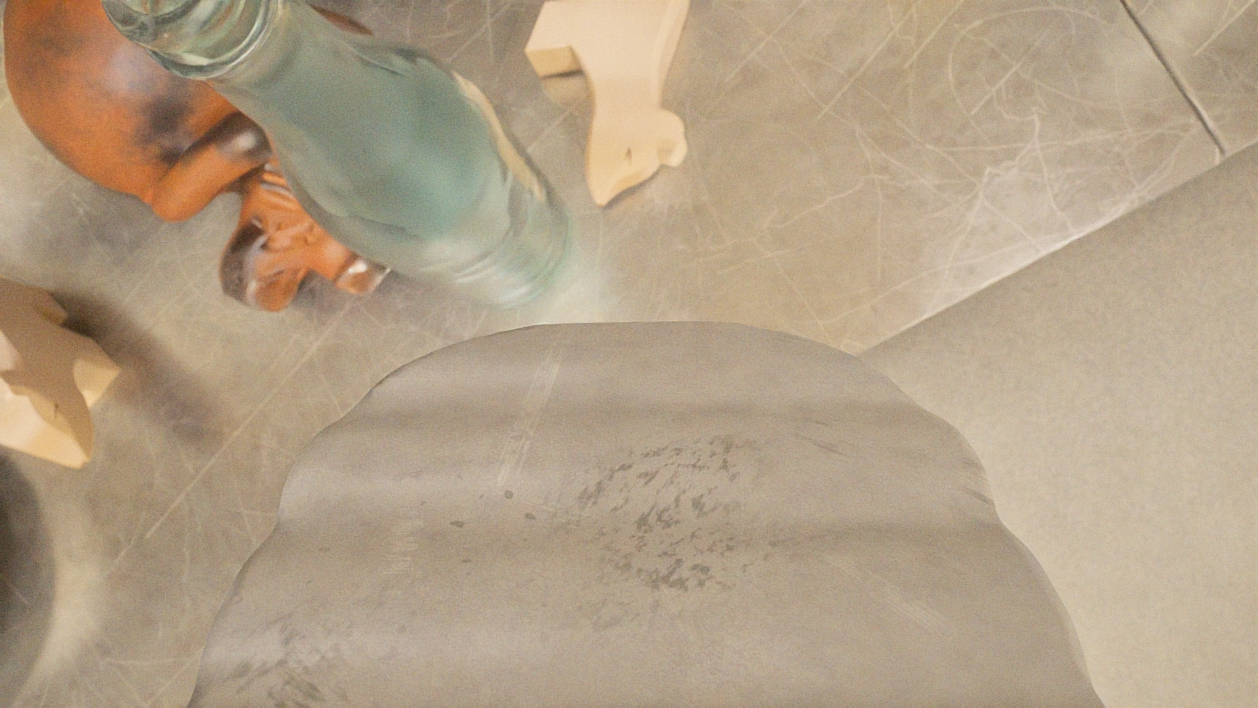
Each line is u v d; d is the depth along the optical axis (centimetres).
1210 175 114.5
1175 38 31.4
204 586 35.2
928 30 32.9
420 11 36.2
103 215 37.6
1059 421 114.5
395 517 10.0
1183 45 31.4
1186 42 31.3
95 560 36.1
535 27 32.7
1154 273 114.4
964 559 9.1
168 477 35.9
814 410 11.6
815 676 8.0
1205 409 111.9
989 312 117.3
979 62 32.4
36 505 36.8
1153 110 31.3
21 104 27.1
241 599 8.9
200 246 36.7
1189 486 111.3
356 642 8.3
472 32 35.8
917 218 32.2
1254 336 111.8
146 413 36.4
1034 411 115.1
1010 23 32.4
